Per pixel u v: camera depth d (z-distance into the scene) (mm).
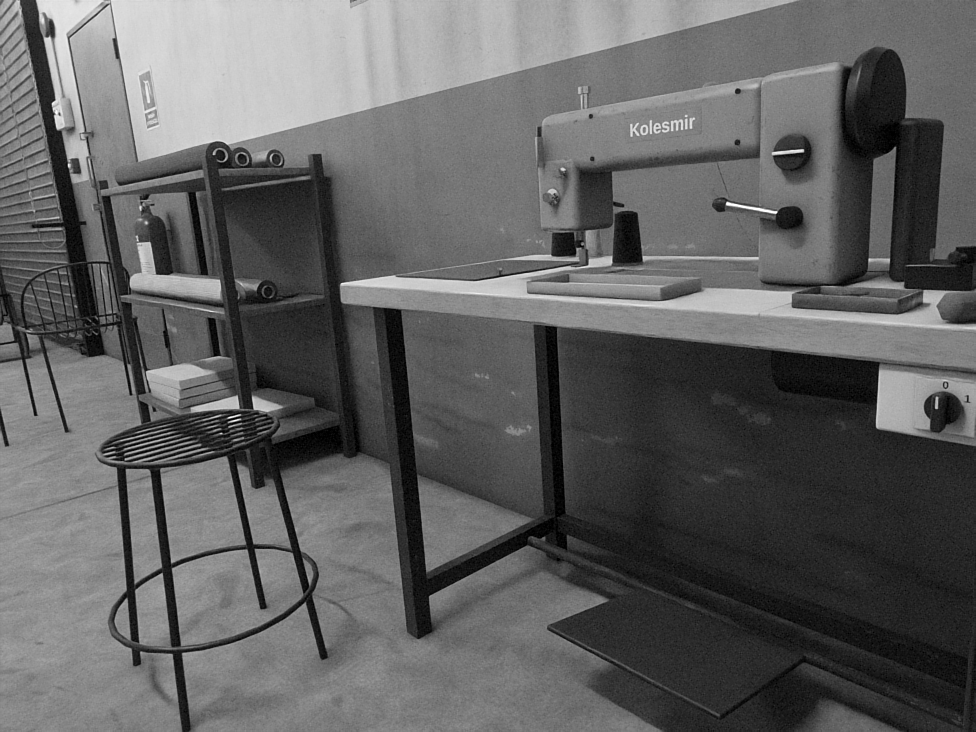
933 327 651
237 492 1584
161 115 3504
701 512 1627
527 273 1336
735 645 1238
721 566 1617
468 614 1607
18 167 5768
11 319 5458
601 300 939
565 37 1639
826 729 1200
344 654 1494
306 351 2884
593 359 1773
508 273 1323
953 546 1250
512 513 2107
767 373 1441
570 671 1391
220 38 2886
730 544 1587
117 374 4472
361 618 1621
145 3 3371
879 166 1216
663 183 1528
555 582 1715
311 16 2378
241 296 2463
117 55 3768
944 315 651
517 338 1959
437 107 2009
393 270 2325
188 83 3198
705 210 1469
